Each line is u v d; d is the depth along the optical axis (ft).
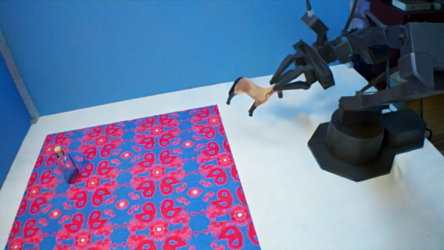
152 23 2.824
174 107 3.039
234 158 2.377
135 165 2.417
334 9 3.012
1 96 2.563
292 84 2.101
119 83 3.125
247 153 2.407
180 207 2.041
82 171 2.413
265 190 2.090
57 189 2.267
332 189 2.022
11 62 2.709
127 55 2.965
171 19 2.832
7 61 2.698
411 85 1.211
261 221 1.890
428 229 1.648
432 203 1.792
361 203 1.894
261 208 1.971
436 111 6.175
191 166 2.350
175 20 2.844
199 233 1.861
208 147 2.506
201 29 2.937
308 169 2.198
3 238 1.902
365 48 1.810
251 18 2.949
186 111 2.955
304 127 2.586
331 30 3.149
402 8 6.055
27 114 3.017
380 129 2.056
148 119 2.913
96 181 2.308
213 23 2.921
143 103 3.161
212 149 2.482
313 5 2.958
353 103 1.919
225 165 2.322
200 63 3.147
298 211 1.916
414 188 1.917
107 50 2.899
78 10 2.624
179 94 3.228
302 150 2.365
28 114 3.039
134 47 2.930
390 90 1.457
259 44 3.125
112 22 2.750
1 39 2.559
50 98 3.080
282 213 1.920
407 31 1.084
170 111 2.989
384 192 1.934
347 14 3.064
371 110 1.947
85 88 3.089
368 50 1.789
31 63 2.821
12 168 2.519
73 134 2.843
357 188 1.998
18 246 1.842
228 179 2.204
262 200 2.023
